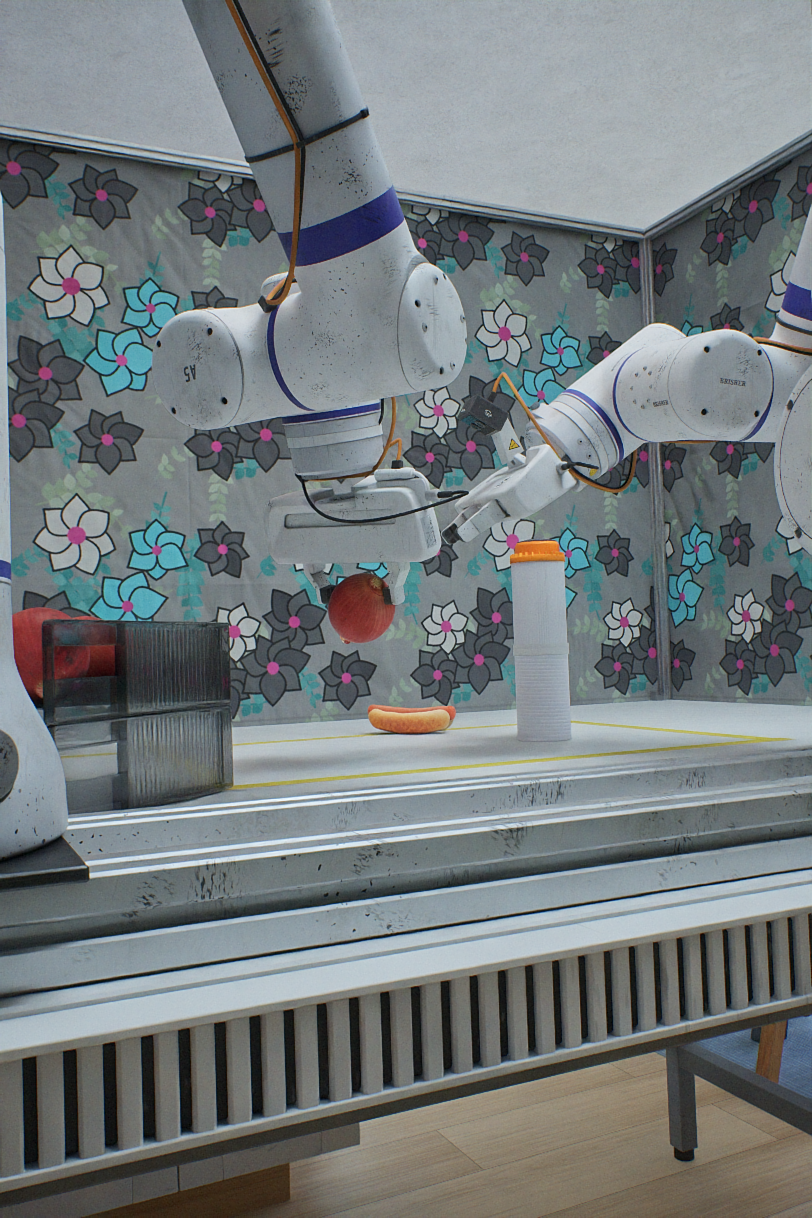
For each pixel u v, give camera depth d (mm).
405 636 1867
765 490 1849
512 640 1959
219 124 3188
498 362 1976
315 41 733
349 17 2672
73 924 391
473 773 989
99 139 1664
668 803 507
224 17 717
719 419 984
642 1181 1941
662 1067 2456
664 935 442
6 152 1623
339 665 1811
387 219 800
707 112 3217
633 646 2074
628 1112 2227
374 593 1075
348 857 430
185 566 1708
